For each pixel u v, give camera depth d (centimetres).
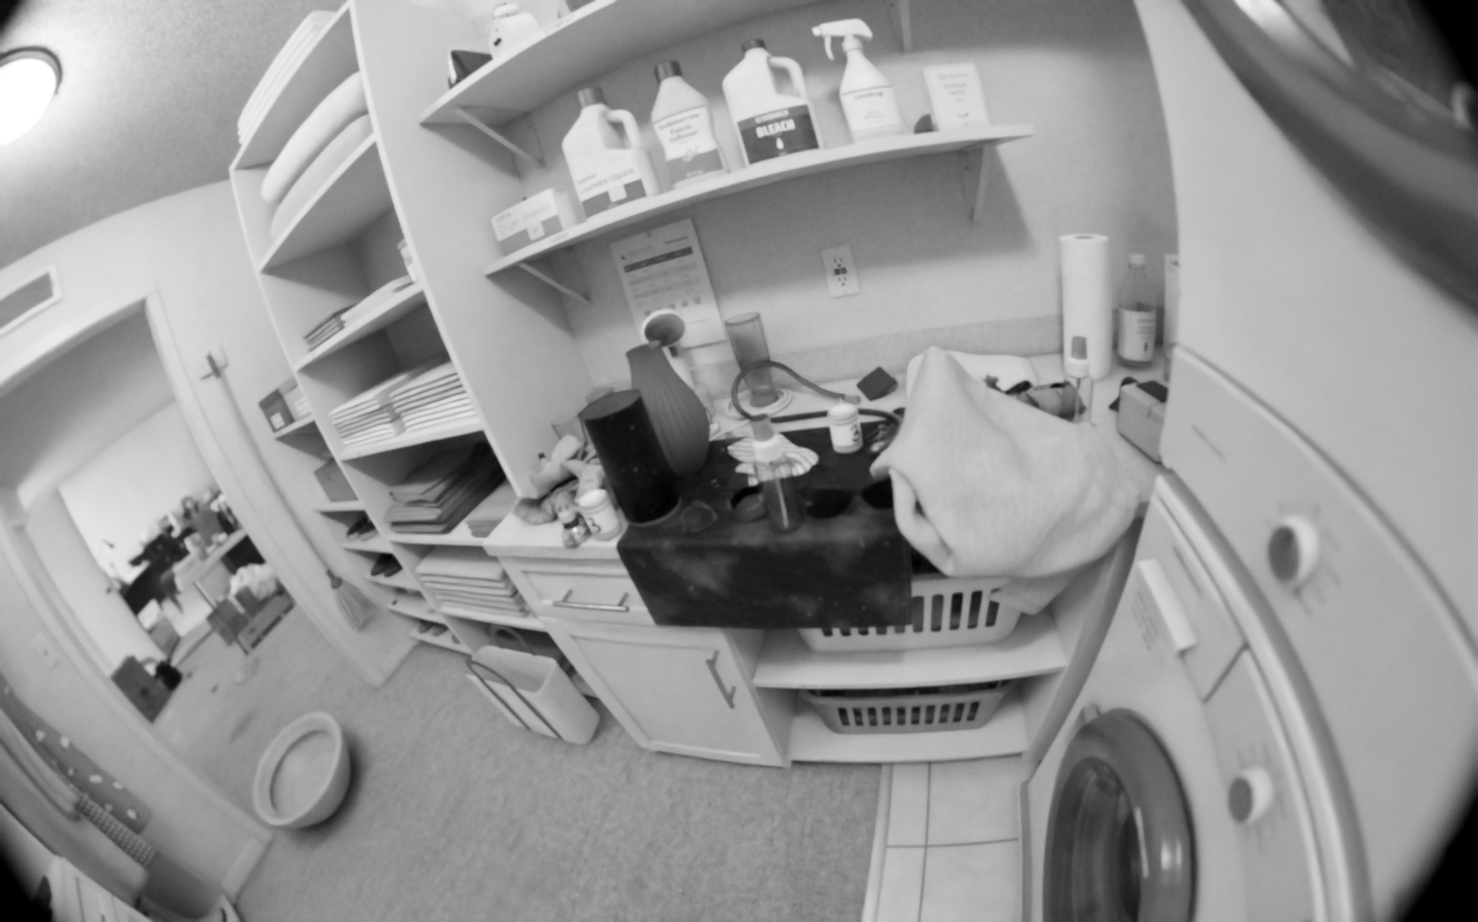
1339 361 11.5
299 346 104.7
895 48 68.5
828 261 95.4
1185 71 17.1
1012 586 57.3
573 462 84.4
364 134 66.6
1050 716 76.5
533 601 91.5
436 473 131.7
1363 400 9.6
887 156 72.7
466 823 105.7
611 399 75.4
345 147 67.4
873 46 69.4
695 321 109.7
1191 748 25.1
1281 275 15.7
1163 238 68.9
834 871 80.4
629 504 73.3
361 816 104.5
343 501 146.0
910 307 96.1
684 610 75.5
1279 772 11.5
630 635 87.8
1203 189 21.8
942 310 94.4
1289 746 11.8
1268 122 11.3
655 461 72.3
